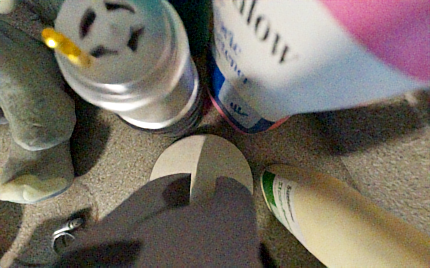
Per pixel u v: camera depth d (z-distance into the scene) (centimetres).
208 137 16.9
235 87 10.1
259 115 10.5
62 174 14.5
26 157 13.1
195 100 11.3
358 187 19.2
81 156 17.0
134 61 6.2
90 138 17.2
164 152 16.6
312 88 5.1
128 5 6.4
